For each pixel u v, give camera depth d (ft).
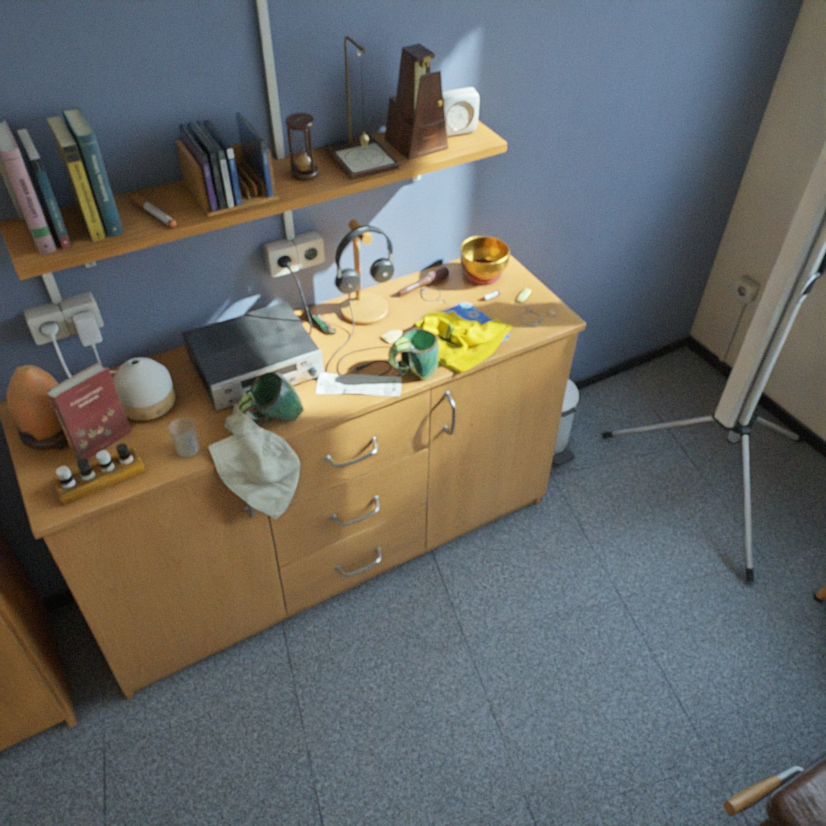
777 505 8.939
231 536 6.456
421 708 7.235
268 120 5.852
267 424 6.071
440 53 6.218
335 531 7.143
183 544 6.226
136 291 6.186
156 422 6.071
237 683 7.379
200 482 5.889
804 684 7.476
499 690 7.364
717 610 7.994
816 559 8.446
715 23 7.468
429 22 6.012
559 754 6.976
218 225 5.456
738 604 8.048
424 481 7.359
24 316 5.869
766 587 8.193
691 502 8.944
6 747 6.696
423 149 6.047
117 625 6.441
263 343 6.313
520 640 7.716
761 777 6.887
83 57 5.006
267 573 7.022
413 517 7.650
